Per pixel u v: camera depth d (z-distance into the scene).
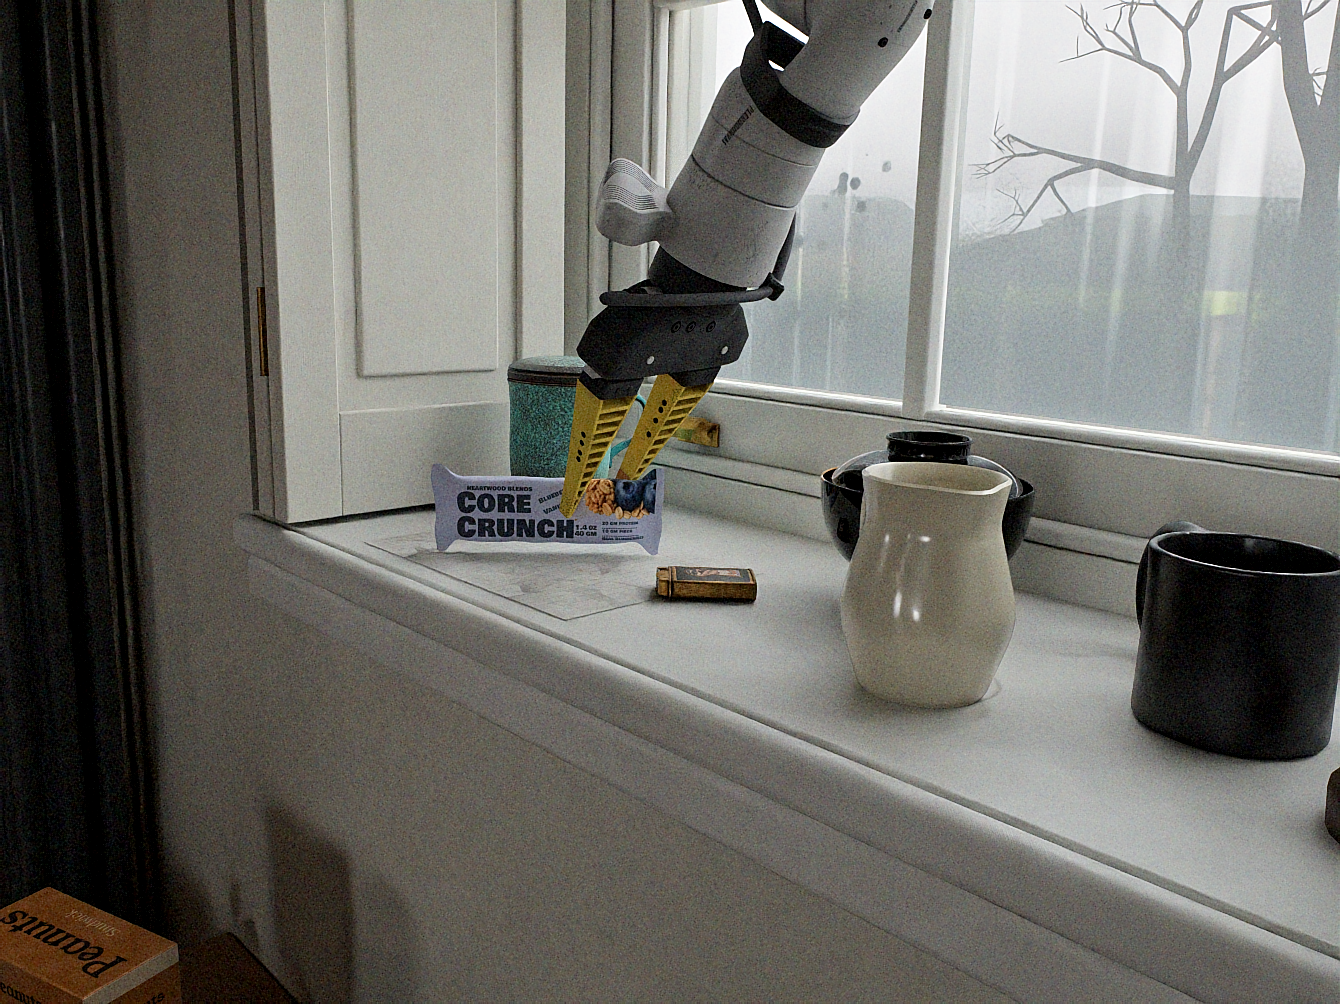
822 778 0.478
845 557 0.679
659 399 0.776
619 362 0.679
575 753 0.609
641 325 0.678
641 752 0.568
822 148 0.643
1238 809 0.445
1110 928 0.388
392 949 0.836
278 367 0.830
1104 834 0.422
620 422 0.738
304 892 0.942
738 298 0.675
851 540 0.658
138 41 0.983
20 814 1.080
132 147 1.024
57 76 0.996
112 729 1.121
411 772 0.782
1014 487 0.653
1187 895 0.387
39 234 1.056
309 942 0.947
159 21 0.944
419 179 0.881
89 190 1.123
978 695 0.545
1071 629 0.666
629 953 0.624
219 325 0.930
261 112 0.800
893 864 0.460
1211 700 0.492
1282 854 0.411
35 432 1.033
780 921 0.535
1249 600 0.479
